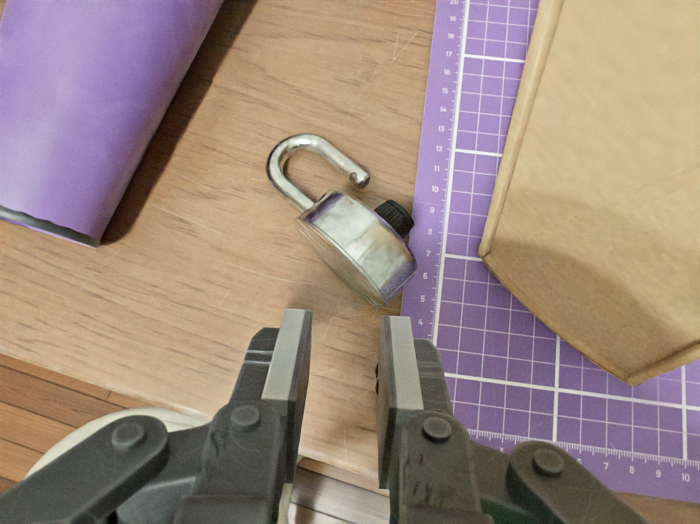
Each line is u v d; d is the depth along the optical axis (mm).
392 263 184
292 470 107
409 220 200
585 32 98
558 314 202
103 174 200
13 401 940
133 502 85
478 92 244
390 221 197
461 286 221
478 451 97
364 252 179
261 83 251
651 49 90
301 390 113
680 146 100
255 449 87
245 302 223
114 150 201
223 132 244
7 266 230
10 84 184
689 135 97
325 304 223
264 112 247
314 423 210
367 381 214
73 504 75
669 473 201
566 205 144
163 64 209
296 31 258
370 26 258
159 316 223
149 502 86
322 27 258
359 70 251
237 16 261
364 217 181
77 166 192
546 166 139
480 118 241
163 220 234
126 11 192
